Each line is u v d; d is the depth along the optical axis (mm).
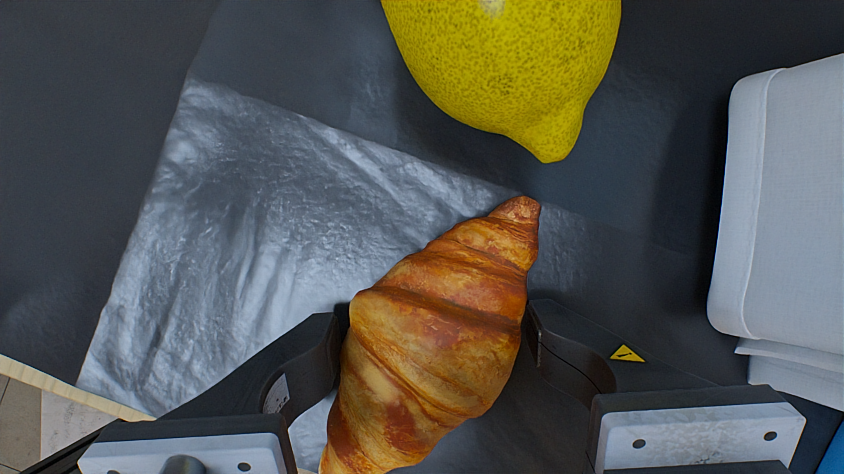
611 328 185
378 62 189
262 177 189
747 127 160
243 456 97
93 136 190
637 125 186
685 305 185
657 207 186
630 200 185
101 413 666
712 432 97
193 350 188
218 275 189
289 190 189
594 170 186
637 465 101
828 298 134
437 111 189
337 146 188
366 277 188
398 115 188
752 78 163
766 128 156
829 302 134
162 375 188
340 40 190
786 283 145
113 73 190
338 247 188
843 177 137
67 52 190
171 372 188
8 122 191
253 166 189
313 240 188
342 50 190
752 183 158
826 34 187
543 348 154
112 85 190
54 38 190
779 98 152
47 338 189
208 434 100
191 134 188
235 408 121
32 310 189
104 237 189
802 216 146
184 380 188
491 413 185
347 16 190
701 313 185
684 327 185
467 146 187
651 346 185
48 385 189
